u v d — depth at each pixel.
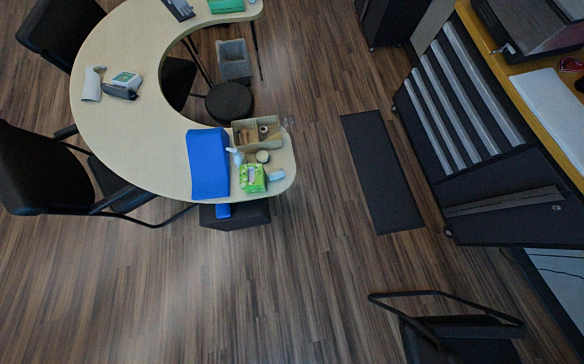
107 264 1.561
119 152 1.054
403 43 2.372
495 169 1.171
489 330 0.916
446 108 1.368
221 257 1.586
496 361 1.035
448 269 1.600
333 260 1.596
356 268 1.581
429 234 1.682
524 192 1.048
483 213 1.280
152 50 1.282
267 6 2.548
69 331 1.434
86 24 1.353
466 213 1.359
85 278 1.531
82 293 1.501
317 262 1.588
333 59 2.299
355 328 1.455
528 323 1.509
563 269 1.408
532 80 1.035
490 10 1.120
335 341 1.428
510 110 1.067
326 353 1.406
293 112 2.055
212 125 1.981
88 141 1.069
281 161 1.059
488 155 1.192
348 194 1.779
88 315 1.460
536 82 1.032
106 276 1.535
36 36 1.167
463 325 0.929
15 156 0.961
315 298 1.508
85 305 1.479
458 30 1.261
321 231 1.667
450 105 1.356
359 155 1.896
